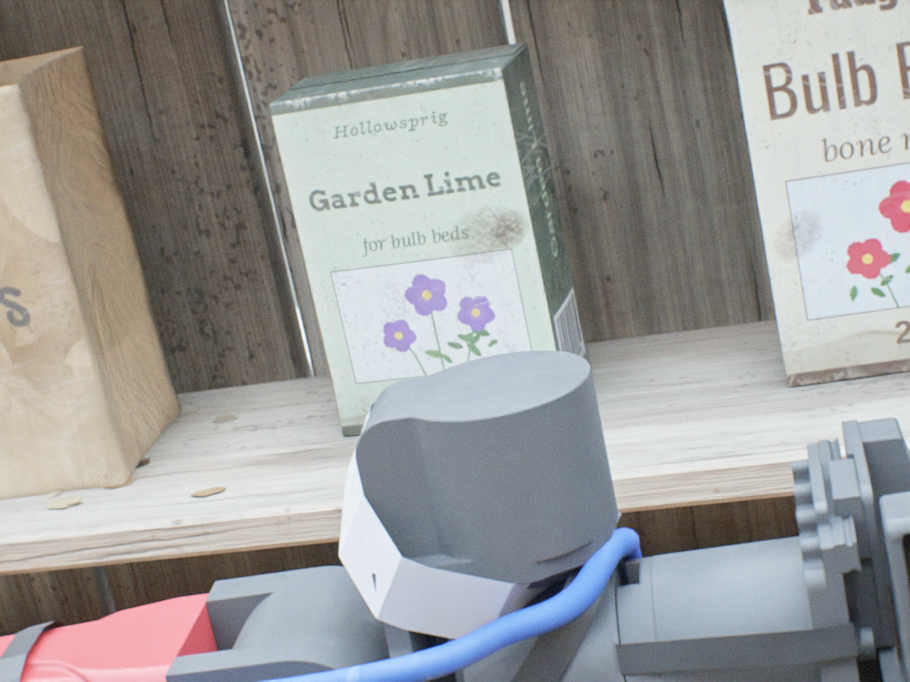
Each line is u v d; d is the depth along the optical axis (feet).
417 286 2.924
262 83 3.364
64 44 3.414
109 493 3.005
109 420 3.021
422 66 2.917
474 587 1.880
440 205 2.875
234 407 3.293
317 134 2.886
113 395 3.088
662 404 2.898
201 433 3.196
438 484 1.884
